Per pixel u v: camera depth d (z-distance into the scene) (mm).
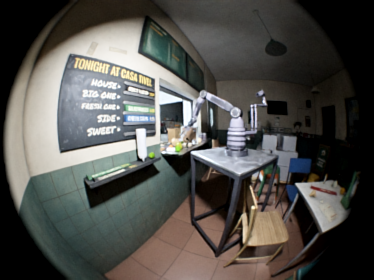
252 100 3407
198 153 964
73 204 355
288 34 656
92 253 318
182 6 750
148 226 936
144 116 887
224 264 547
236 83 3561
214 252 721
